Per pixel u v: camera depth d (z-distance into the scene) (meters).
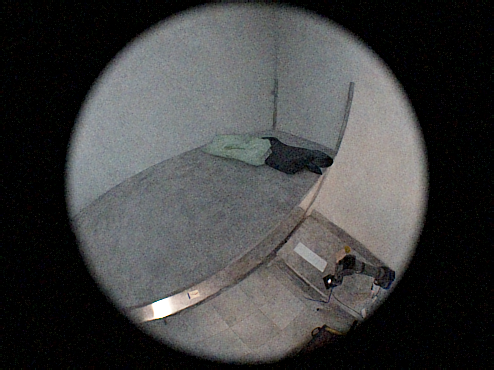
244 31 0.240
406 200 0.173
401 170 0.190
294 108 0.606
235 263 0.572
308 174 0.301
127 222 0.160
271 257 1.284
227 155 0.383
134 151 0.314
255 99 0.581
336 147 0.460
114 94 0.131
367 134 0.313
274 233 0.735
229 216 0.199
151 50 0.120
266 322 0.575
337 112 0.401
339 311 0.245
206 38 0.205
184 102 0.364
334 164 0.556
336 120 0.429
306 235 0.736
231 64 0.363
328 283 0.390
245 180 0.284
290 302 0.750
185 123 0.423
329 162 0.350
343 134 0.400
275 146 0.467
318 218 0.797
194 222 0.186
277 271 1.115
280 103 0.667
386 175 0.279
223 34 0.219
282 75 0.518
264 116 0.704
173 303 0.302
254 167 0.334
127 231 0.142
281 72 0.507
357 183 0.455
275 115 0.700
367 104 0.241
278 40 0.337
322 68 0.310
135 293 0.056
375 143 0.291
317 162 0.356
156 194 0.243
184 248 0.144
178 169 0.343
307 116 0.565
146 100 0.248
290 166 0.332
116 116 0.186
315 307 0.611
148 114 0.287
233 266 0.556
